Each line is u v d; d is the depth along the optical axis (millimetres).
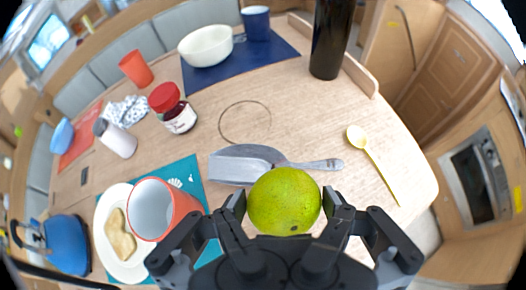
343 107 310
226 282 56
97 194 281
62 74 579
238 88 356
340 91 329
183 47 373
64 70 572
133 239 219
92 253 217
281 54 390
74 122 430
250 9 383
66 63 545
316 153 276
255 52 404
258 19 358
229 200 138
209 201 259
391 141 269
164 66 444
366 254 197
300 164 254
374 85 286
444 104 1040
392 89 1490
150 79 408
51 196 292
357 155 266
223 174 239
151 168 295
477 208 396
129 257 207
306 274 53
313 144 284
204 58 342
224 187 267
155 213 218
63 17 684
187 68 409
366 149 257
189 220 101
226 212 111
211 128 318
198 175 275
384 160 256
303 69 365
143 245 221
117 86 462
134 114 354
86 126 388
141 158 308
